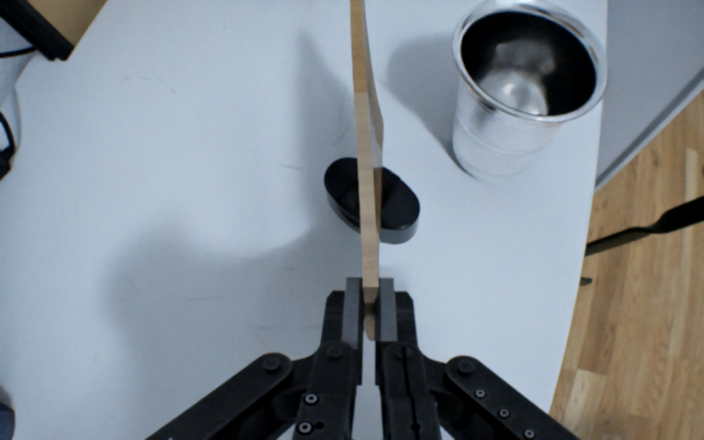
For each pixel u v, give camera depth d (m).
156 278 0.274
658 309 0.874
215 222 0.283
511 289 0.257
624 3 0.340
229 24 0.334
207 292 0.269
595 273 0.911
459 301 0.257
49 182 0.303
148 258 0.279
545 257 0.261
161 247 0.280
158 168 0.298
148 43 0.336
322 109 0.303
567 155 0.281
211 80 0.318
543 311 0.252
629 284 0.897
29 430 0.247
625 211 0.948
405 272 0.265
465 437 0.129
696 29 0.328
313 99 0.306
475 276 0.261
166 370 0.256
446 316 0.255
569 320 0.249
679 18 0.327
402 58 0.312
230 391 0.123
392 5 0.329
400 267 0.266
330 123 0.299
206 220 0.284
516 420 0.112
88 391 0.254
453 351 0.249
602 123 0.510
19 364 0.262
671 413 0.802
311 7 0.333
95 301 0.272
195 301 0.268
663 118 0.460
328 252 0.272
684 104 0.422
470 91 0.202
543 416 0.112
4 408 0.246
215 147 0.300
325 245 0.273
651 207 0.946
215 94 0.314
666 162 0.977
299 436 0.104
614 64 0.414
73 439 0.245
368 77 0.204
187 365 0.256
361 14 0.138
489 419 0.116
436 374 0.134
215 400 0.119
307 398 0.114
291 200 0.284
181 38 0.334
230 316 0.264
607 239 0.411
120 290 0.273
